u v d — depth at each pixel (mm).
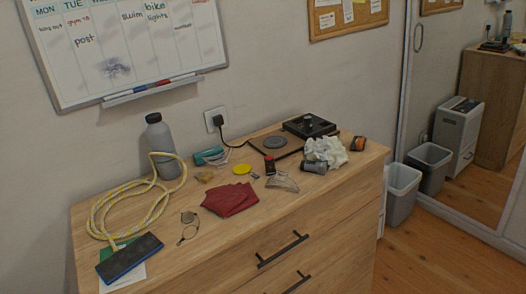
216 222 764
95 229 771
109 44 822
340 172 893
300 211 838
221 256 725
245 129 1201
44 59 741
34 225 867
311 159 920
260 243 789
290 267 904
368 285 1295
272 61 1164
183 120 1040
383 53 1526
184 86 1001
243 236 727
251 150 1071
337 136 1090
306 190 836
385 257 1586
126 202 880
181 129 1047
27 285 906
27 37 711
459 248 1558
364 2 1316
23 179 812
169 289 668
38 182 839
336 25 1272
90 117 869
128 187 935
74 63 787
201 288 724
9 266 854
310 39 1220
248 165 972
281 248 846
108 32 810
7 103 731
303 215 852
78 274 650
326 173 896
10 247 842
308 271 969
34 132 793
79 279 637
